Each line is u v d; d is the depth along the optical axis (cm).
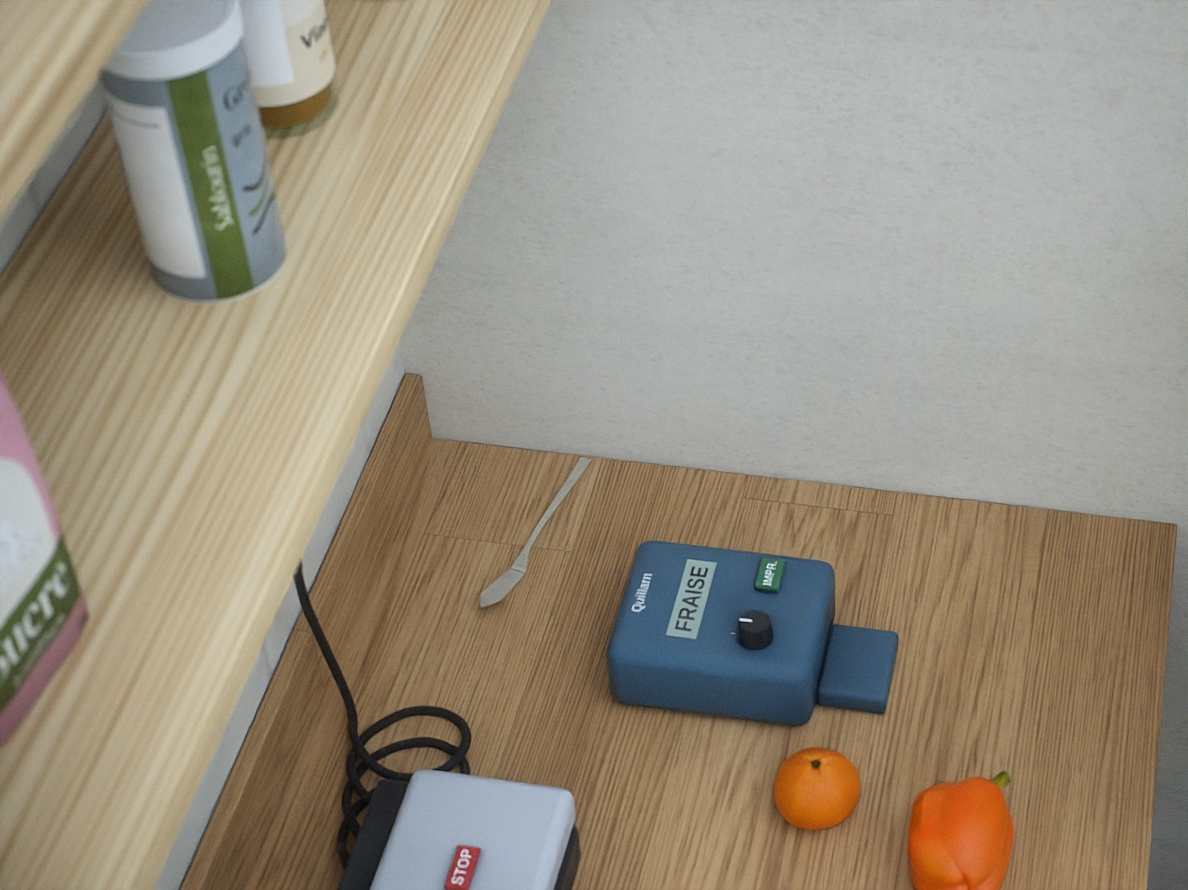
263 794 163.0
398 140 127.4
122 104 110.4
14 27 80.6
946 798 156.6
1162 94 157.4
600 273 178.0
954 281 171.8
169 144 111.2
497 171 173.2
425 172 125.3
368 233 121.7
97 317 117.5
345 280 119.0
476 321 183.9
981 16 156.0
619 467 190.3
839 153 165.9
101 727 98.3
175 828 96.4
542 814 155.0
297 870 162.6
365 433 181.2
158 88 109.0
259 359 114.8
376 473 180.7
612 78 165.3
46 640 98.6
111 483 108.9
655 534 184.7
